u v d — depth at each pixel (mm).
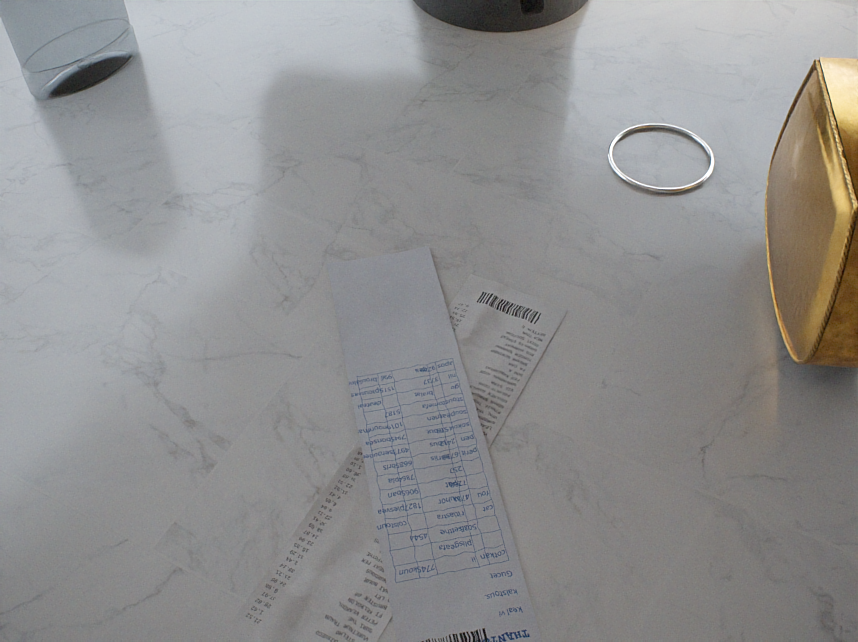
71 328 551
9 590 446
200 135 666
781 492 472
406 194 622
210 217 611
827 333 466
